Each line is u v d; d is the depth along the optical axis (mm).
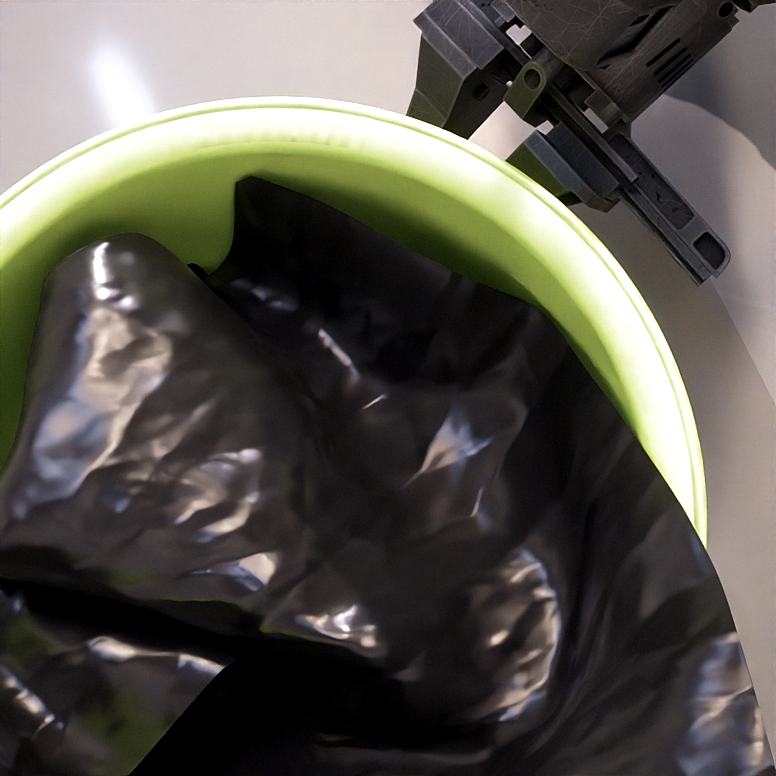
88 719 358
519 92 409
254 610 341
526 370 386
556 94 408
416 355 398
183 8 545
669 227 412
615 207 515
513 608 373
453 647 360
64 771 352
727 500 484
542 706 363
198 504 339
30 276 376
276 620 341
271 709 393
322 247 389
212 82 535
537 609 373
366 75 534
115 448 338
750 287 508
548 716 356
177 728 372
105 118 532
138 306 357
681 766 283
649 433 338
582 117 406
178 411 349
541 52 396
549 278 358
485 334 385
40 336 354
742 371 496
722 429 491
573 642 361
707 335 501
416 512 390
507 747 361
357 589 354
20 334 396
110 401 342
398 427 406
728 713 284
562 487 374
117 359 348
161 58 539
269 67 536
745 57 535
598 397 355
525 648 368
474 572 378
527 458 387
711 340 500
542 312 376
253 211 391
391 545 374
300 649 352
